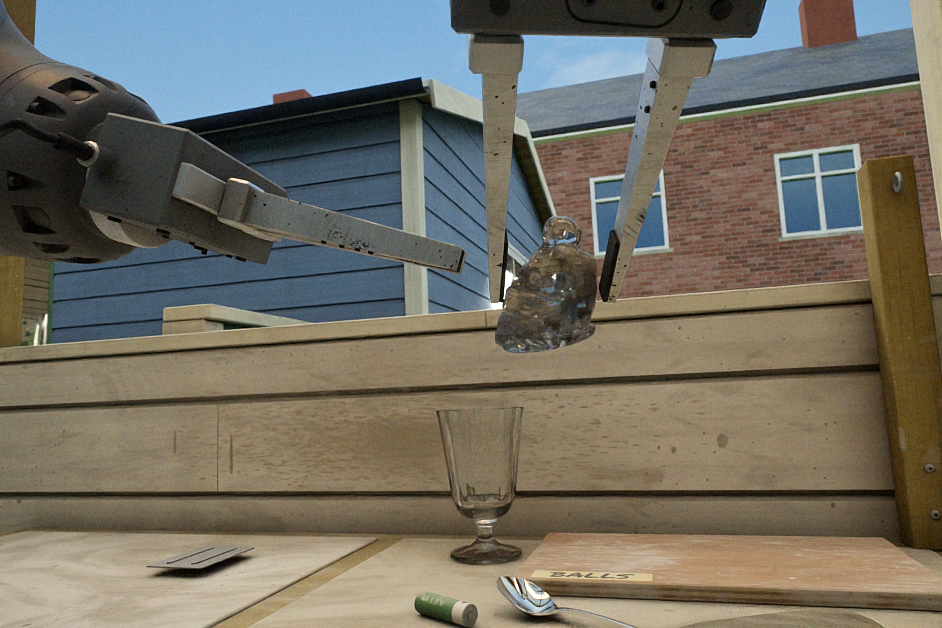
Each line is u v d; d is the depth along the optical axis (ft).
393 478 2.550
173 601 1.723
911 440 1.965
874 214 2.061
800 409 2.184
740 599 1.514
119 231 1.066
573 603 1.568
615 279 0.941
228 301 8.640
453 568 1.936
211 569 2.048
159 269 9.004
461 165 10.070
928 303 1.992
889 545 1.829
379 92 7.703
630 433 2.325
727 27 0.666
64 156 1.018
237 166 1.074
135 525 2.852
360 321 2.663
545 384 2.443
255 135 8.835
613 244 0.911
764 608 1.476
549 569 1.730
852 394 2.146
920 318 1.993
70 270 9.434
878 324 2.090
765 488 2.187
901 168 2.053
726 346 2.269
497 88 0.743
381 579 1.850
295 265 8.422
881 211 2.055
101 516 2.906
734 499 2.213
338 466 2.620
